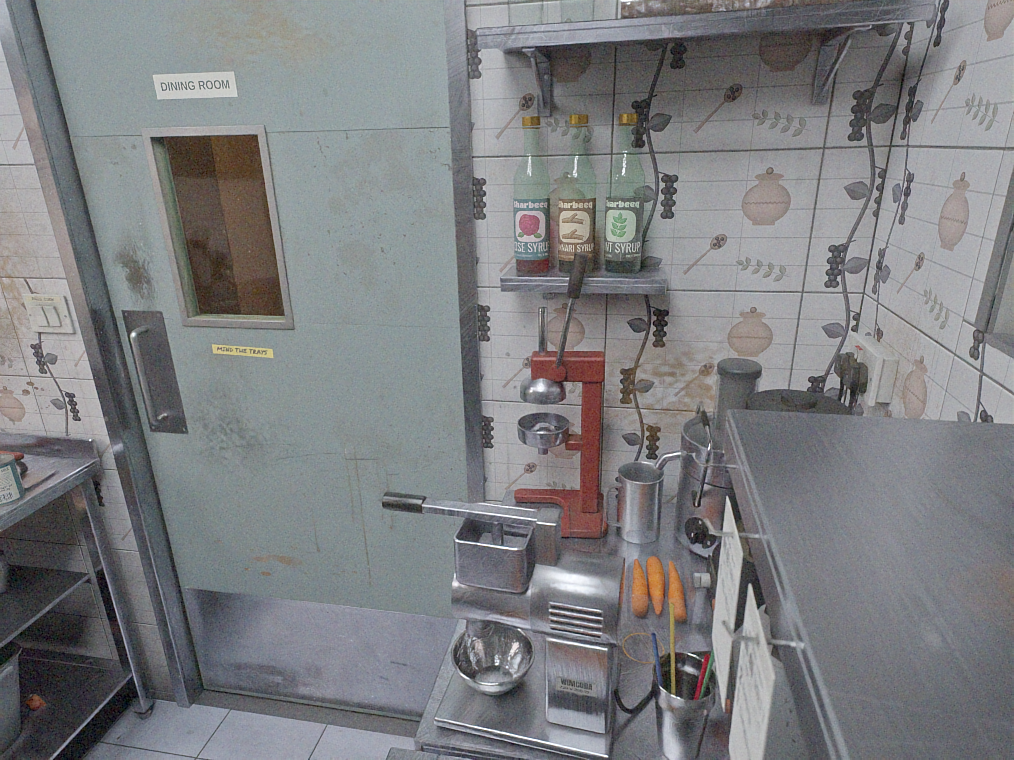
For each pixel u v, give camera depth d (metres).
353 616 1.888
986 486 0.473
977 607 0.354
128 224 1.587
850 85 1.144
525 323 1.415
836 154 1.185
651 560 1.219
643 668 1.015
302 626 1.943
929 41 1.034
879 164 1.177
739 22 0.958
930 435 0.553
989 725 0.285
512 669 0.982
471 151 1.304
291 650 1.987
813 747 0.313
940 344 0.946
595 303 1.369
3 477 1.521
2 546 1.999
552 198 1.311
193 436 1.776
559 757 0.874
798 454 0.526
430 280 1.482
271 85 1.400
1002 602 0.358
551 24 1.007
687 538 1.278
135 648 1.965
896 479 0.485
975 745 0.276
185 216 2.754
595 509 1.386
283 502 1.794
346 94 1.375
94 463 1.754
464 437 1.608
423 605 1.823
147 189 1.544
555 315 1.395
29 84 1.440
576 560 0.852
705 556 1.256
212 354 1.671
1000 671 0.313
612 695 0.882
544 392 1.275
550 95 1.245
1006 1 0.824
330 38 1.342
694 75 1.186
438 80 1.328
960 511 0.443
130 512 1.827
